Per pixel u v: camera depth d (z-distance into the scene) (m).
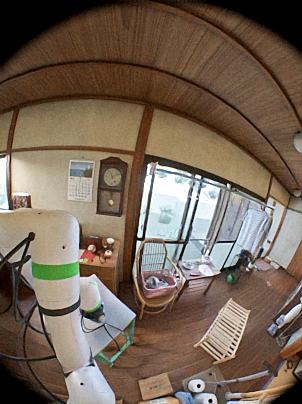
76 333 0.145
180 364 0.535
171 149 1.124
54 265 0.154
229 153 1.288
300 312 0.482
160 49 0.264
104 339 0.310
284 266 2.129
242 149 1.297
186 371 0.459
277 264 2.299
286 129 0.510
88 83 0.521
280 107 0.354
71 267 0.188
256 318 0.941
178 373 0.444
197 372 0.437
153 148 1.081
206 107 0.779
